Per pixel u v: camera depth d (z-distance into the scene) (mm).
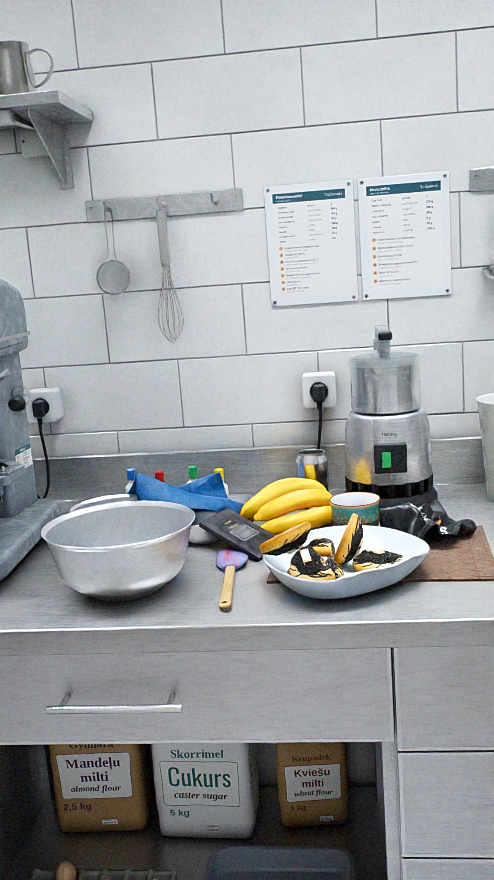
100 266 1746
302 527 1285
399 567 1248
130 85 1710
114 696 1251
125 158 1741
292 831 1833
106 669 1243
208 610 1233
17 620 1248
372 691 1207
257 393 1815
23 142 1730
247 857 1717
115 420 1860
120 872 1712
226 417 1833
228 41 1674
